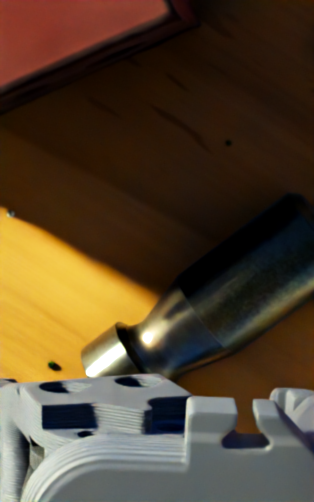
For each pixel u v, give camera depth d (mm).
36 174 275
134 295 281
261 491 126
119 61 263
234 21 258
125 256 278
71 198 275
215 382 285
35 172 275
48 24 214
